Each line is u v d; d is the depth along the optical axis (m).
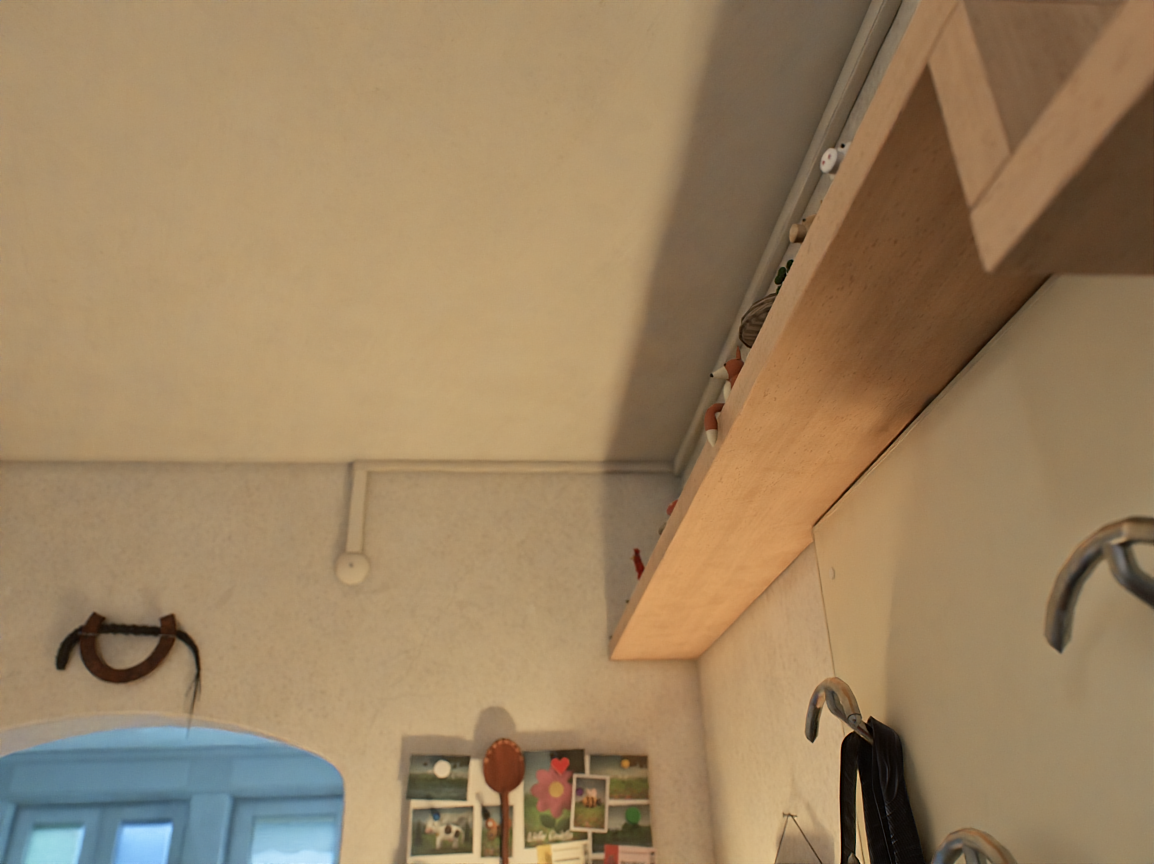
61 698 1.455
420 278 1.146
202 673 1.488
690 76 0.858
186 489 1.631
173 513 1.608
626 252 1.108
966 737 0.603
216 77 0.845
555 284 1.166
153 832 5.781
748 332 0.707
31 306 1.183
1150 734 0.432
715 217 1.050
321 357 1.322
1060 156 0.280
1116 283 0.458
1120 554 0.381
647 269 1.141
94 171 0.956
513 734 1.482
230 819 5.839
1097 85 0.263
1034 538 0.526
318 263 1.112
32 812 5.757
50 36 0.801
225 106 0.878
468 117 0.898
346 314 1.218
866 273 0.510
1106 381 0.465
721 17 0.798
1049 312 0.514
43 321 1.217
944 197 0.452
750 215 1.049
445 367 1.358
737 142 0.940
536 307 1.214
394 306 1.204
